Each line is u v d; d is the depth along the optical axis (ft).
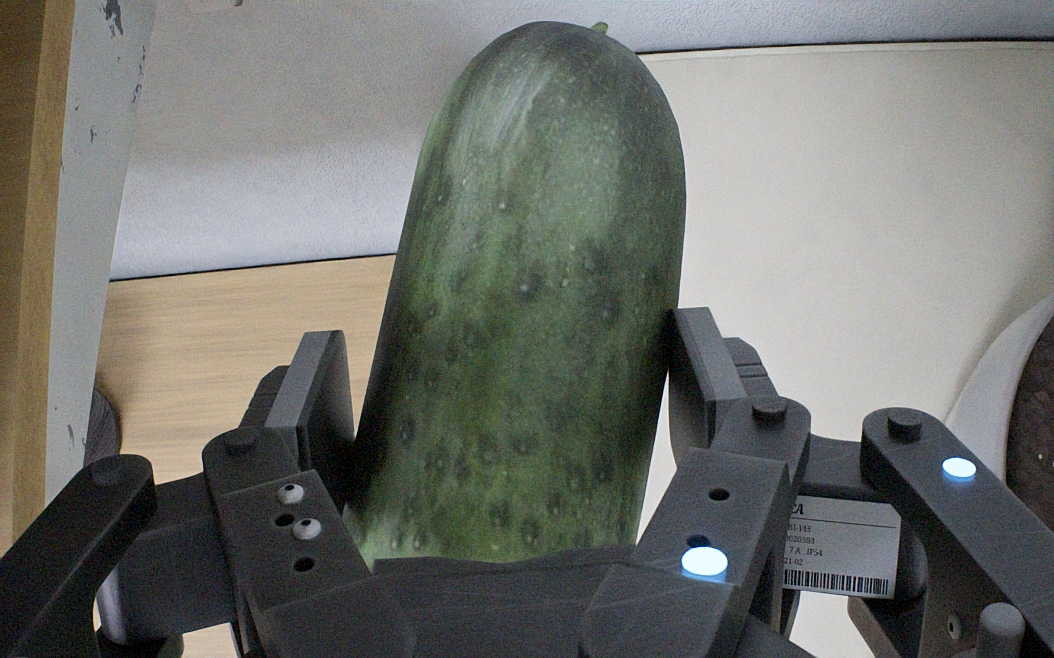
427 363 0.550
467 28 1.695
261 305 2.702
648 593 0.307
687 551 0.340
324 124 1.994
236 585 0.393
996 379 1.238
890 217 1.689
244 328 2.695
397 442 0.550
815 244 1.692
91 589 0.390
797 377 1.657
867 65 1.739
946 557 0.372
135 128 1.937
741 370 0.544
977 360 1.635
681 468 0.388
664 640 0.287
